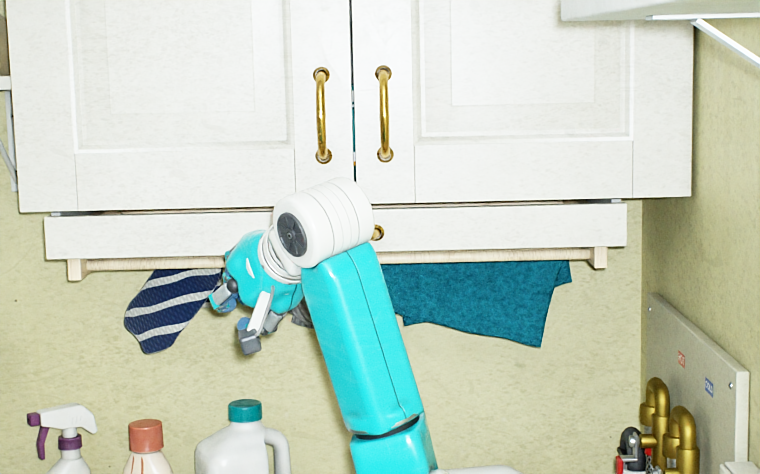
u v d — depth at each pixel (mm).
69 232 1513
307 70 1486
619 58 1491
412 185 1507
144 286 1722
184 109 1495
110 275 1850
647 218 1795
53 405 1881
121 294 1854
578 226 1509
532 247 1514
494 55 1484
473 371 1870
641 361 1860
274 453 1786
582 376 1870
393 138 1498
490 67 1486
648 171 1503
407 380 1130
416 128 1498
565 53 1483
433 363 1868
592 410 1878
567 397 1875
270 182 1507
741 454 1317
